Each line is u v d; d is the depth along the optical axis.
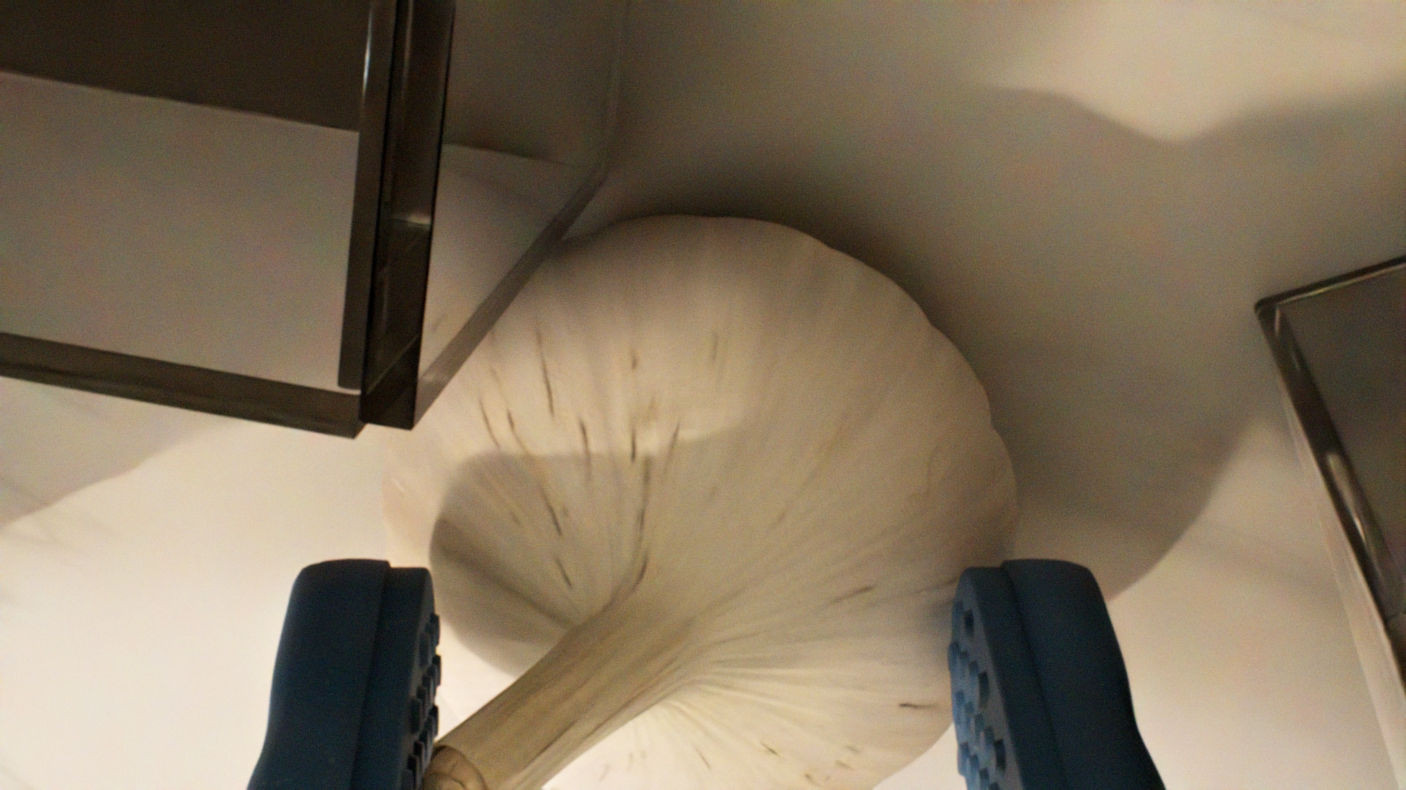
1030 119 0.203
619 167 0.210
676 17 0.205
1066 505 0.215
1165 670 0.219
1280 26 0.198
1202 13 0.198
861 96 0.205
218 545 0.228
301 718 0.159
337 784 0.152
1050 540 0.216
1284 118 0.200
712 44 0.205
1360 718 0.218
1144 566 0.216
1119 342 0.209
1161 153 0.203
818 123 0.206
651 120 0.208
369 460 0.223
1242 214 0.204
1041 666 0.167
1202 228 0.205
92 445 0.226
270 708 0.163
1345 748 0.219
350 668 0.164
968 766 0.174
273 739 0.158
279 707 0.162
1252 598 0.216
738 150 0.208
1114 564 0.216
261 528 0.227
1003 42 0.201
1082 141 0.203
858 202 0.208
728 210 0.210
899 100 0.204
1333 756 0.220
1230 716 0.220
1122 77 0.201
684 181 0.209
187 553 0.229
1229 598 0.216
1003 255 0.208
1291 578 0.214
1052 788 0.155
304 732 0.158
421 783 0.169
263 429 0.223
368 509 0.225
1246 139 0.201
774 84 0.205
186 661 0.233
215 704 0.234
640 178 0.210
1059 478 0.214
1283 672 0.218
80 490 0.228
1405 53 0.197
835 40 0.203
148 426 0.225
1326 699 0.218
